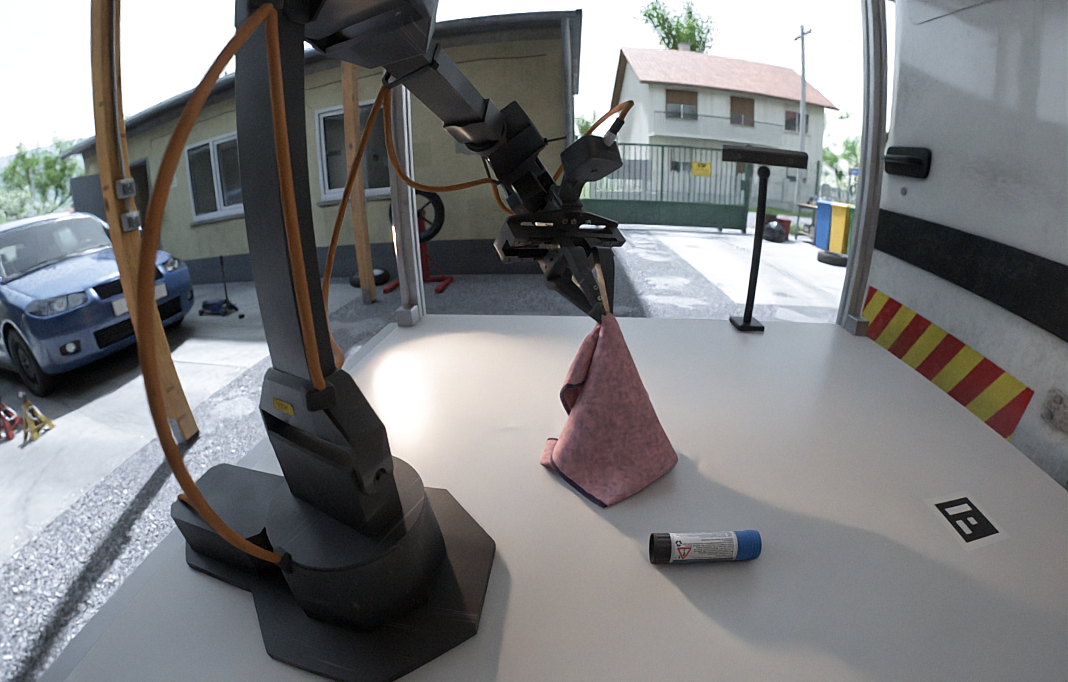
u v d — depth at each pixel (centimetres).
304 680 19.9
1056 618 13.5
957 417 42.2
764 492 36.3
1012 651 13.5
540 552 32.1
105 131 100.8
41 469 119.6
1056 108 31.0
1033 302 40.9
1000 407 48.0
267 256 19.4
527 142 39.3
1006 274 47.2
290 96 16.7
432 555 27.7
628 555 31.2
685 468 41.2
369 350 73.7
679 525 33.8
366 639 22.9
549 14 303.3
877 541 27.6
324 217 443.9
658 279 418.0
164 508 116.9
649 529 33.8
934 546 25.0
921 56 62.0
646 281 409.9
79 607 68.8
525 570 30.3
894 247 83.1
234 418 180.9
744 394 54.7
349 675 20.2
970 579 20.5
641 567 29.9
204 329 311.8
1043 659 11.7
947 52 53.4
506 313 323.4
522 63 360.9
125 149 111.9
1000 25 37.2
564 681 21.3
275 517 24.6
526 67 362.1
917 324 75.3
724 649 22.0
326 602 22.4
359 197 322.1
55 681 13.1
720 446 44.2
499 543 33.1
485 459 44.2
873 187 65.7
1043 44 29.6
